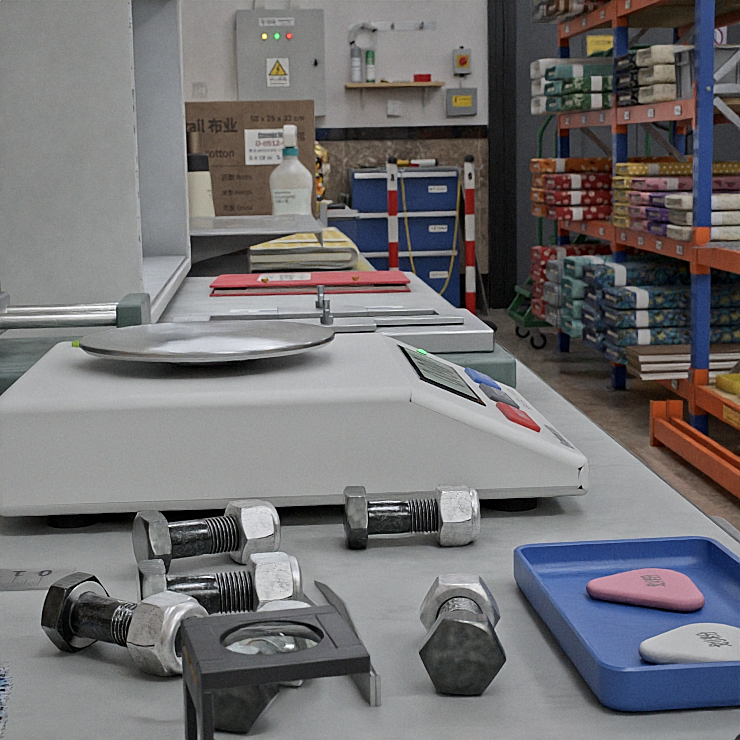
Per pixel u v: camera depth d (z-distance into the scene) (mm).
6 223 1108
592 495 653
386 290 1592
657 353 4749
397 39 8438
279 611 355
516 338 7331
